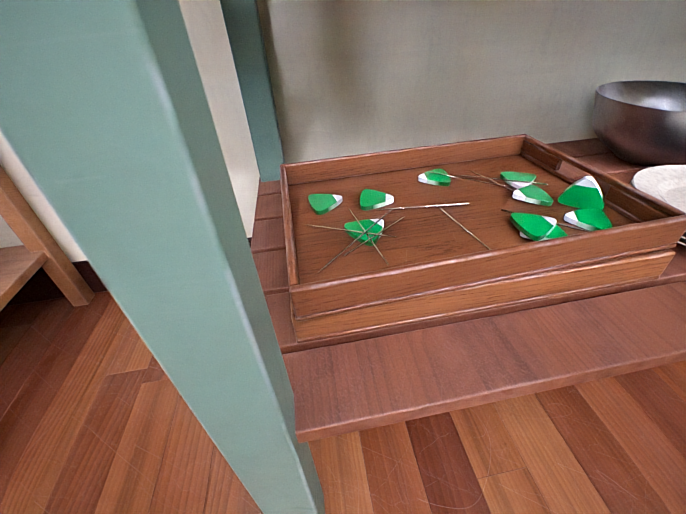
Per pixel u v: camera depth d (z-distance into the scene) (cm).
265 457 24.1
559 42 64.8
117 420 53.5
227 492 44.8
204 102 13.4
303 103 63.1
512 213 38.9
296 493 29.3
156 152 10.3
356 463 46.9
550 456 46.4
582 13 62.4
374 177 51.7
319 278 33.4
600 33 65.2
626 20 64.5
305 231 40.4
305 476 28.1
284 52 57.6
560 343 31.2
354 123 67.1
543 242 30.8
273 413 20.7
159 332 14.9
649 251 34.8
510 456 46.6
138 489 45.6
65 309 74.7
